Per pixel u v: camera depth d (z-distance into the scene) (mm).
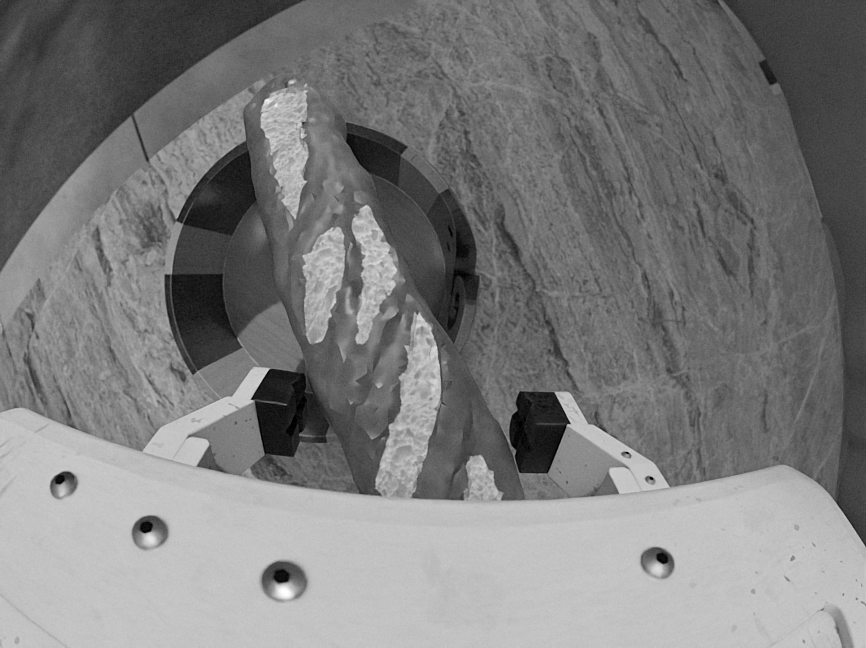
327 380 90
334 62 239
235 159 164
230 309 234
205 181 162
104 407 247
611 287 281
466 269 219
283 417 84
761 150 286
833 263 502
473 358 275
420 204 231
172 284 167
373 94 246
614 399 293
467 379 94
